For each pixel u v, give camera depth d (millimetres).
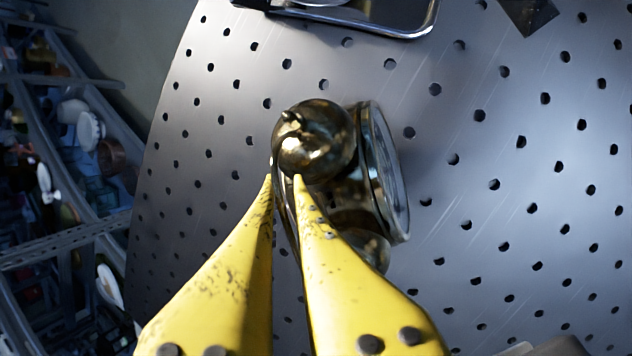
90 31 1645
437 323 265
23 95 780
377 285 55
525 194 235
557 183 226
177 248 351
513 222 239
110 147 1047
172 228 349
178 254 352
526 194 235
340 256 65
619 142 206
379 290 53
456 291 258
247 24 291
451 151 250
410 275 268
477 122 242
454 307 259
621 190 207
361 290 53
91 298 701
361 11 259
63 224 648
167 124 333
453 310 262
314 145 126
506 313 245
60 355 1927
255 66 292
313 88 277
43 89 1372
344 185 146
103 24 1584
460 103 245
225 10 297
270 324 52
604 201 213
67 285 550
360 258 65
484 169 244
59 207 671
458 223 253
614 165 209
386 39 256
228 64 301
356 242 130
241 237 68
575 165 220
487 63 235
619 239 209
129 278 405
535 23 211
